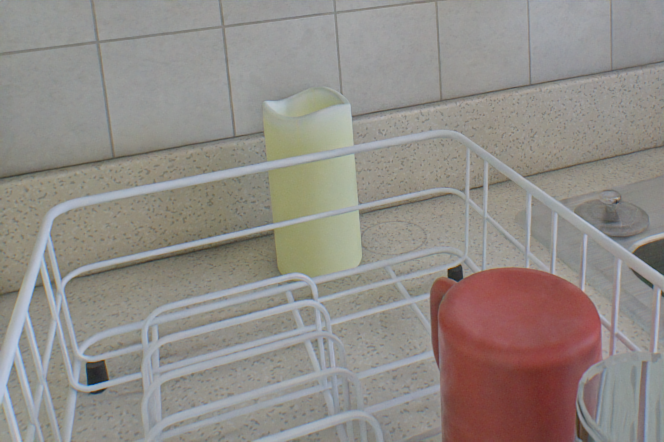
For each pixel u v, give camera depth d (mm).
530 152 745
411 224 661
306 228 562
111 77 600
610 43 777
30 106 581
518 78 742
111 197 476
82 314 549
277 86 652
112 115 605
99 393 458
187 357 488
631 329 487
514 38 733
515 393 295
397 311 525
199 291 570
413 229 651
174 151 620
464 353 306
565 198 694
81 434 423
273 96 652
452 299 338
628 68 791
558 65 757
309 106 616
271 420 424
